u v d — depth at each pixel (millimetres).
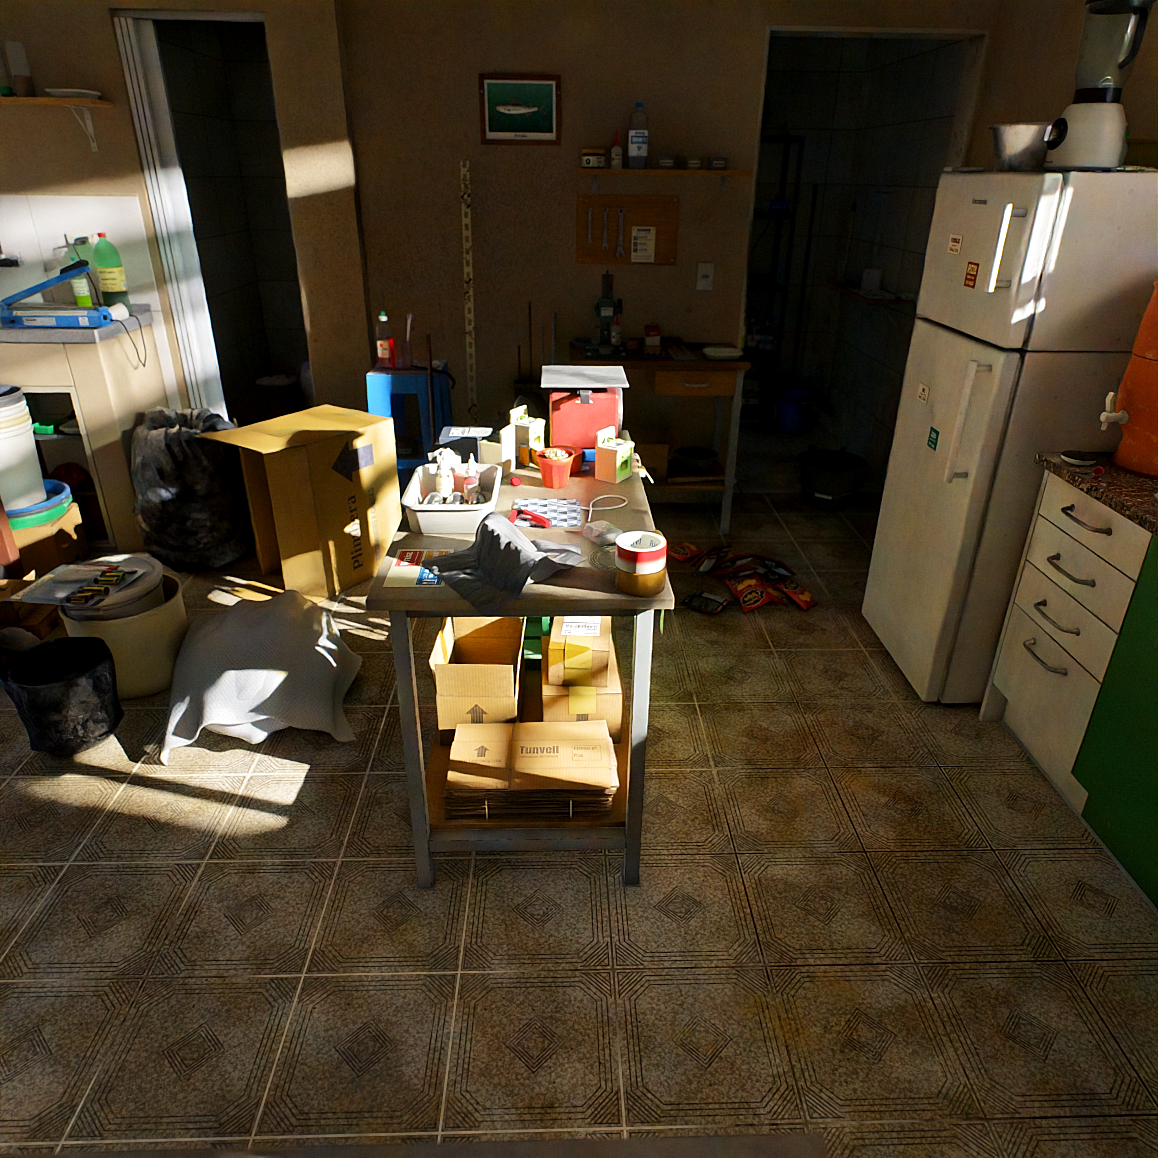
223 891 1965
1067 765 2170
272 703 2382
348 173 3496
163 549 3437
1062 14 2983
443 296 3840
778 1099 1538
